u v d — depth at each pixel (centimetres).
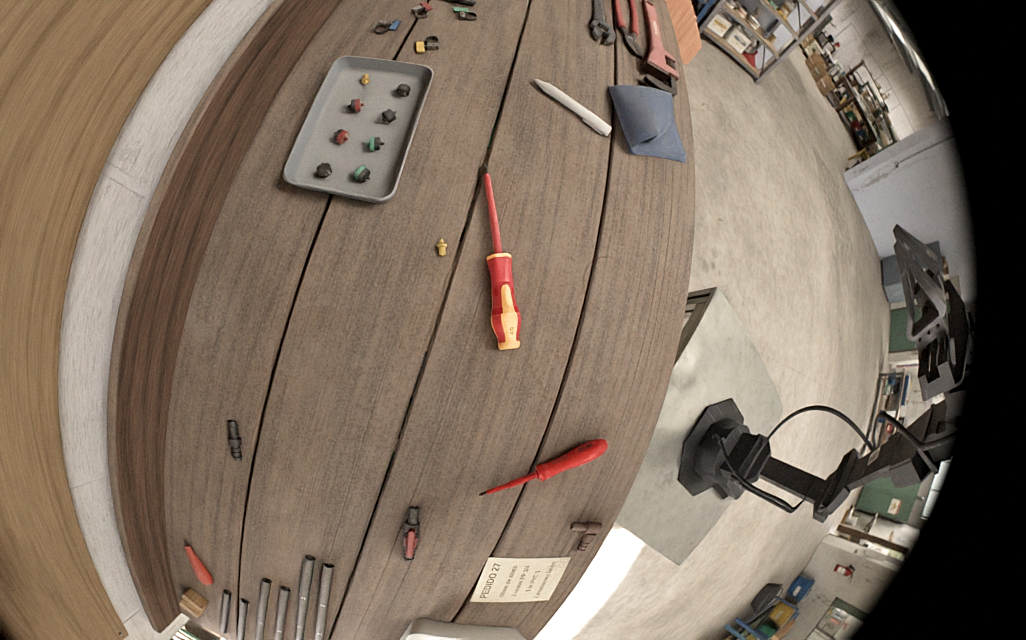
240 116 44.0
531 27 52.9
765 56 138.0
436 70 51.4
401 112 50.1
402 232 48.3
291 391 45.9
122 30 16.7
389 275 47.7
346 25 52.8
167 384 44.1
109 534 27.9
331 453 45.0
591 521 43.6
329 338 46.7
